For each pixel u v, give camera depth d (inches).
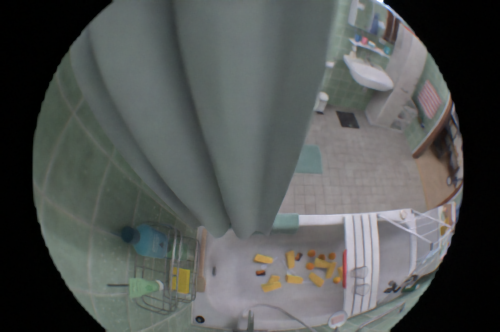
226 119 8.96
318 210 66.53
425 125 64.64
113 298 10.02
